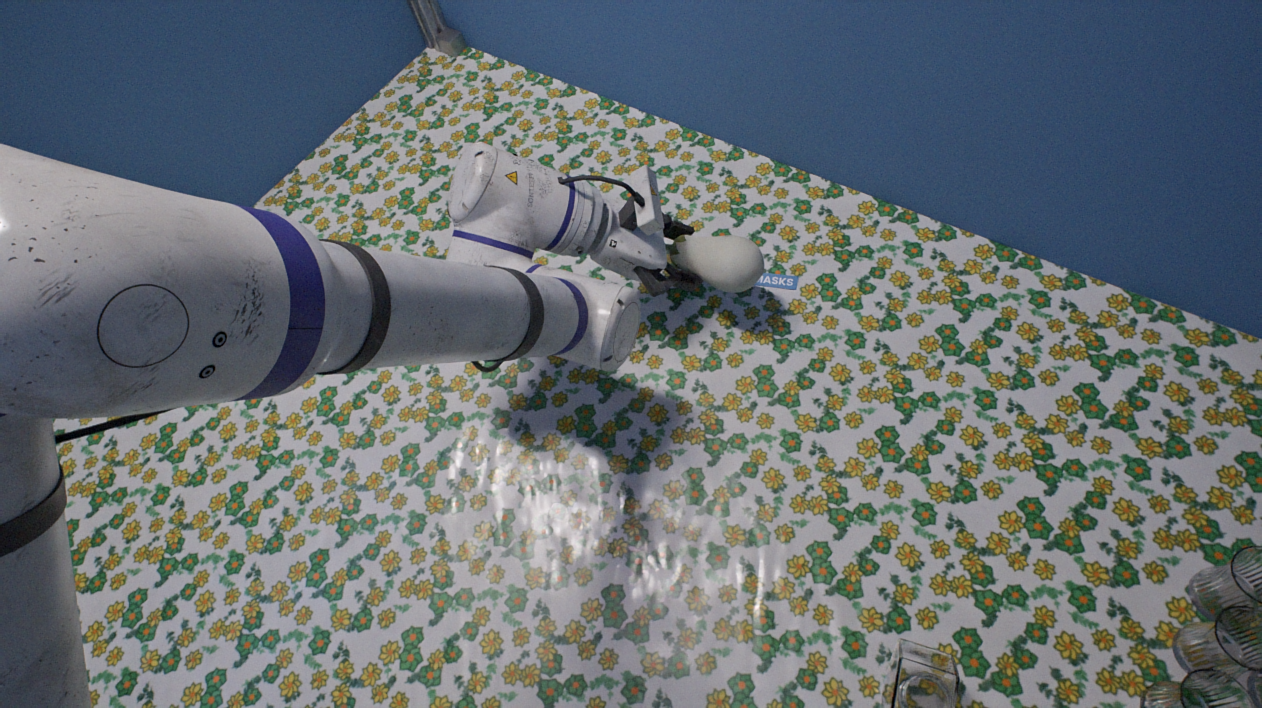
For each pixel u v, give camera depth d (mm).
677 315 1097
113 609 998
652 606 891
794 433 975
